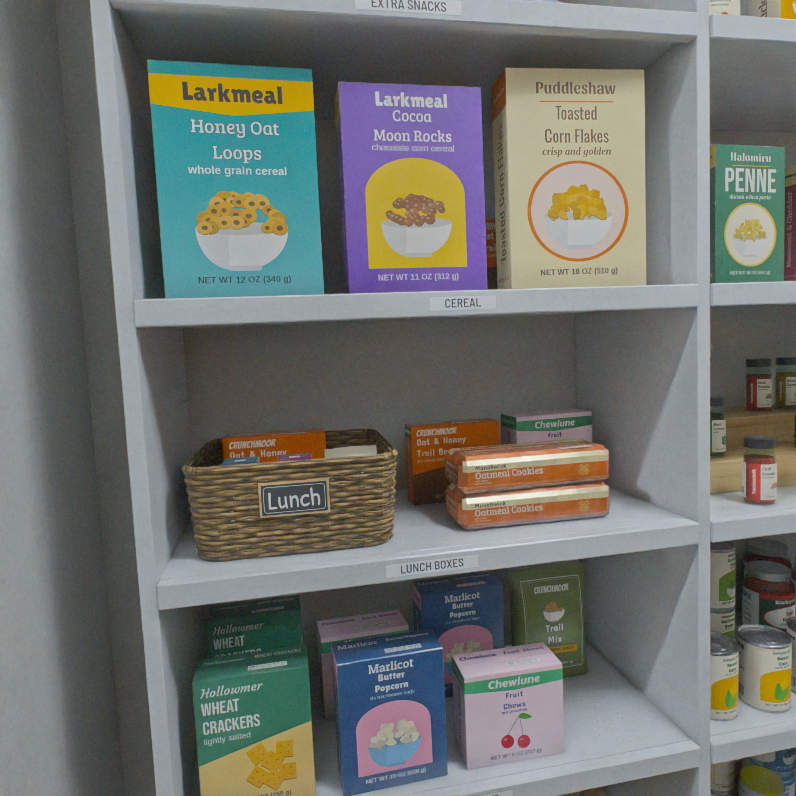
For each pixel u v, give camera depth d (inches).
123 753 42.08
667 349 35.39
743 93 40.28
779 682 37.11
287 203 29.53
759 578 43.45
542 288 30.71
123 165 26.74
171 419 34.53
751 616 43.91
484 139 43.92
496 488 33.87
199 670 31.40
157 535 29.01
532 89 31.68
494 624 40.95
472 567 31.01
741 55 34.69
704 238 32.42
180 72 27.99
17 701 27.06
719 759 34.92
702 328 32.80
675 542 33.27
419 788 32.37
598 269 32.92
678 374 34.55
